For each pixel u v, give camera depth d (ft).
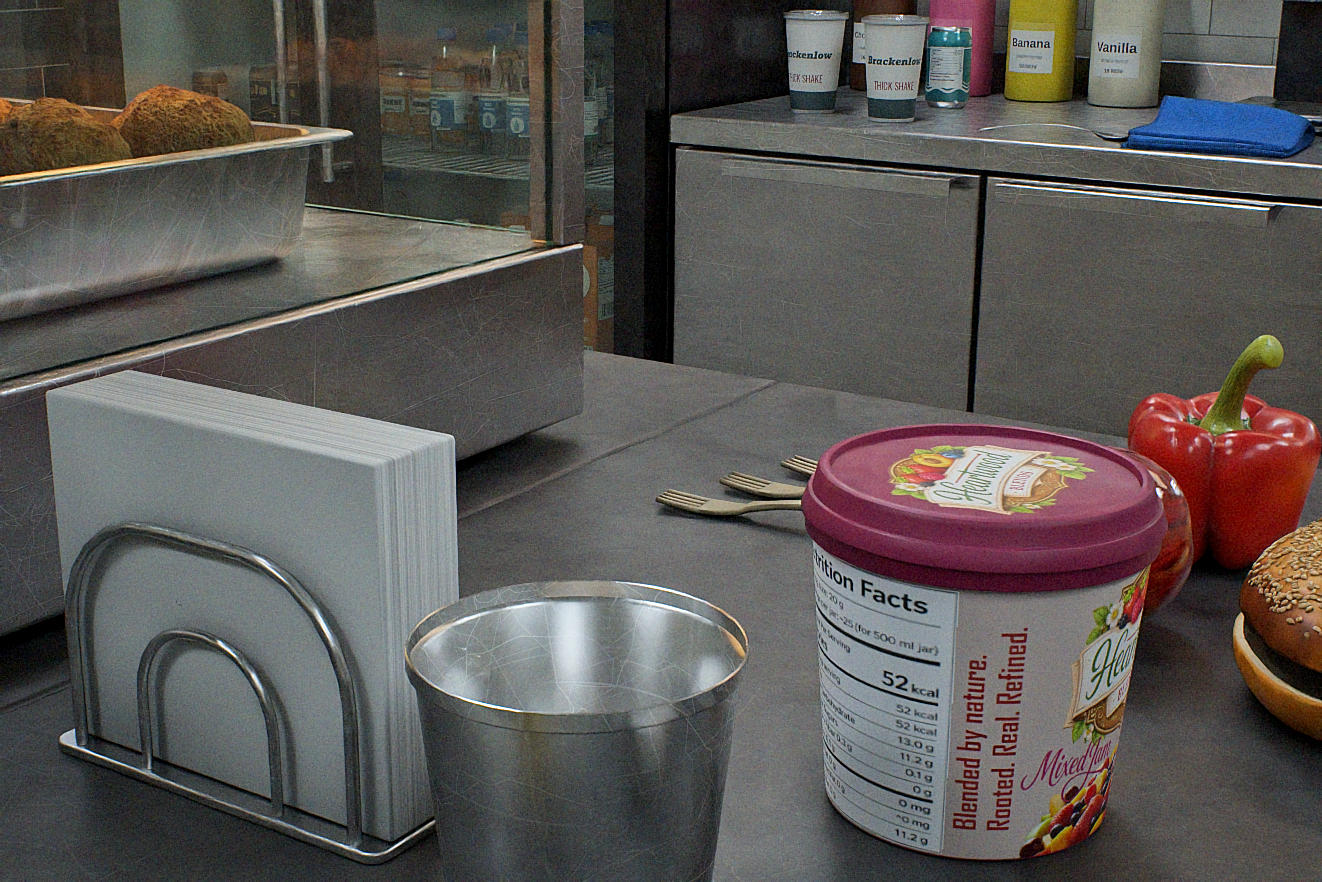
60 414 1.971
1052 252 7.639
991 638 1.753
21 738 2.102
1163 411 2.645
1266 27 9.021
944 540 1.731
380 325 2.791
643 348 8.834
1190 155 7.213
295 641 1.851
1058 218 7.589
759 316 8.502
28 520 2.283
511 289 3.060
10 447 2.241
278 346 2.610
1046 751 1.806
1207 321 7.348
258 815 1.904
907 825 1.855
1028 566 1.715
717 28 8.903
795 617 2.478
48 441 2.289
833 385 8.372
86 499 1.981
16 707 2.194
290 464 1.793
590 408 3.501
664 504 2.907
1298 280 7.113
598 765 1.434
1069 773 1.830
